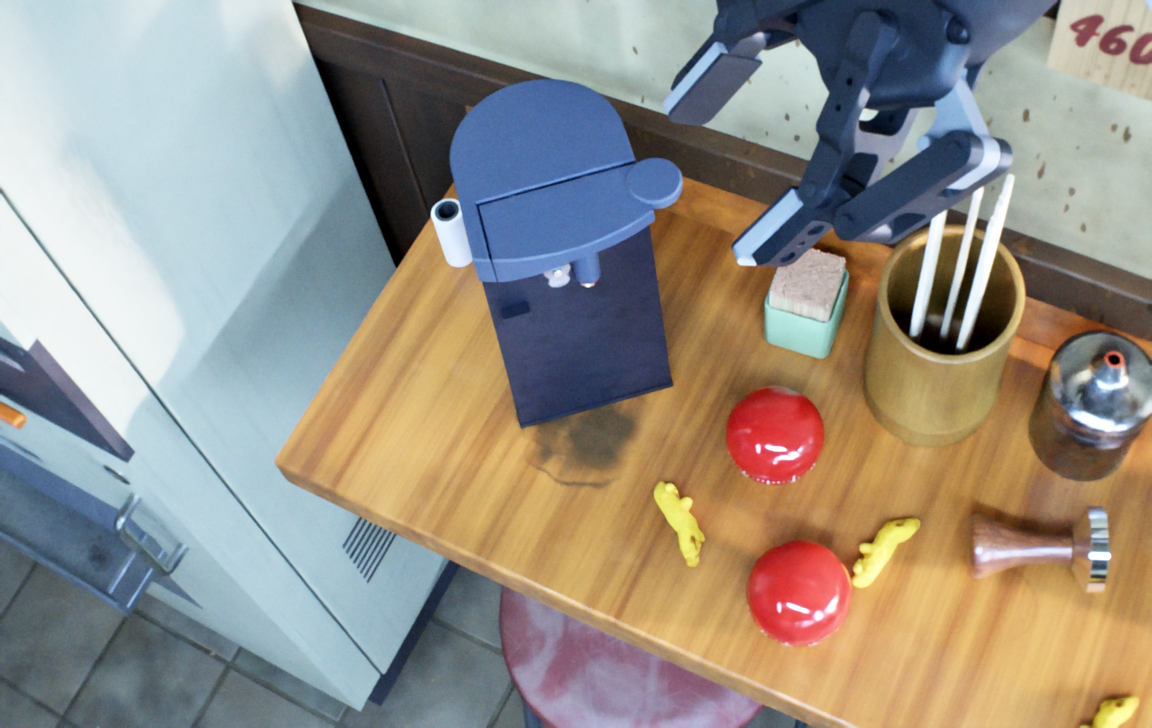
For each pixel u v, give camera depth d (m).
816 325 0.917
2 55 0.778
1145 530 0.855
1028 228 0.864
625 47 0.920
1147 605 0.829
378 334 1.017
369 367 1.002
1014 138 0.800
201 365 1.105
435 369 0.994
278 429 1.262
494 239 0.754
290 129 1.104
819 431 0.880
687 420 0.945
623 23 0.899
